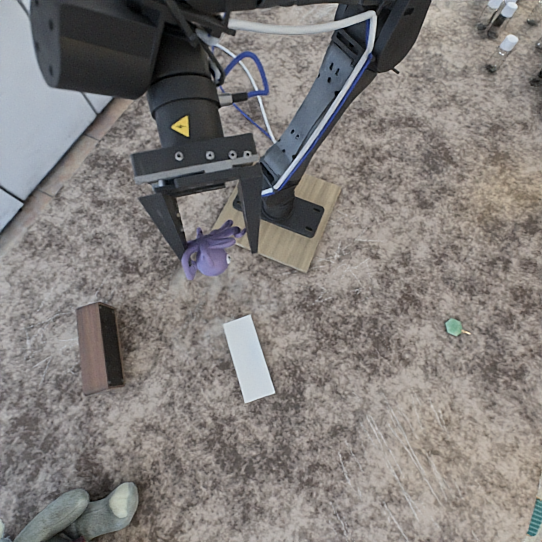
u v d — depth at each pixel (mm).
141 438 511
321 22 870
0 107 1368
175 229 268
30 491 485
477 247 625
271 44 839
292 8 893
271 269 613
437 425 513
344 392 533
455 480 485
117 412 525
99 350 494
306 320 577
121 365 545
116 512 433
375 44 340
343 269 611
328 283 602
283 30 255
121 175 693
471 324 571
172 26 230
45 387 540
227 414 523
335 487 484
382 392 532
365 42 346
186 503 478
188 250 294
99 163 706
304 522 468
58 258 625
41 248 633
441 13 882
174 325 576
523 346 556
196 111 240
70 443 509
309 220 625
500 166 694
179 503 479
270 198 518
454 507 472
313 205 637
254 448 504
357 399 529
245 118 748
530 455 495
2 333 573
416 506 474
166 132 244
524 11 887
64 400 532
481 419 515
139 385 540
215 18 228
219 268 313
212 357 556
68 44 180
